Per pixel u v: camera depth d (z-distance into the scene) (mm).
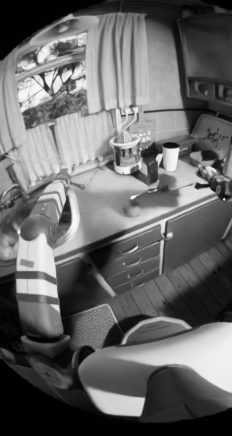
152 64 680
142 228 702
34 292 189
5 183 675
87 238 588
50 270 248
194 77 702
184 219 796
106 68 547
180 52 662
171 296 1155
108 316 1016
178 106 970
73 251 548
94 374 113
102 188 812
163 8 296
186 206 722
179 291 1184
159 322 813
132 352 160
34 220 259
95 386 94
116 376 116
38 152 731
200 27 367
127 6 225
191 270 1316
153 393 58
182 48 588
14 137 499
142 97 747
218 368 118
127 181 850
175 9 310
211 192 781
